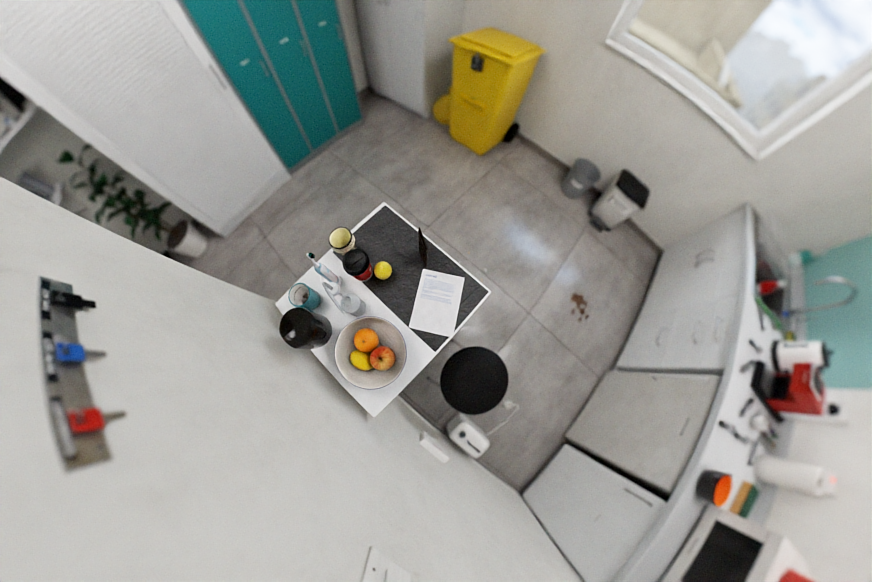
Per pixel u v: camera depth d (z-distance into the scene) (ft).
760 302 1.937
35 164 1.575
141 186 3.760
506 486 3.573
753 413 1.497
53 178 1.967
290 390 1.658
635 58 2.786
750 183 2.452
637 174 4.540
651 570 1.058
